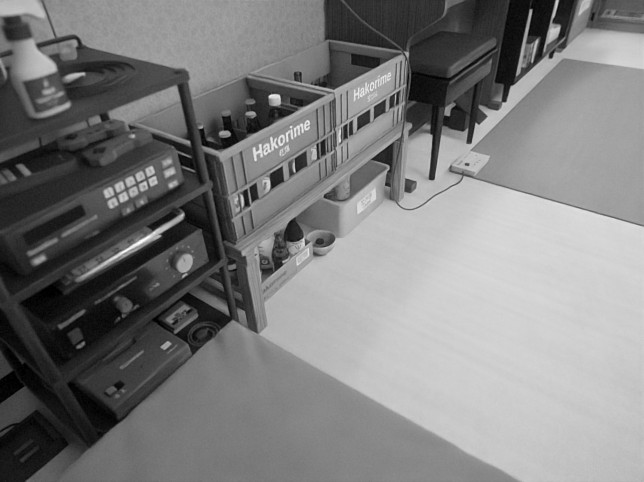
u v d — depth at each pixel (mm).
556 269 1440
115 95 738
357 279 1438
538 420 1048
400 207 1688
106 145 861
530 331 1250
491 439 1017
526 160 1976
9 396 1146
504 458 983
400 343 1235
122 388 1011
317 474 684
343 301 1366
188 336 1179
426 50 1737
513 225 1627
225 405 783
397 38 1517
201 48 1271
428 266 1474
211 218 997
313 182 1290
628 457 975
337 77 1678
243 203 1119
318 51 1589
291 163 1217
